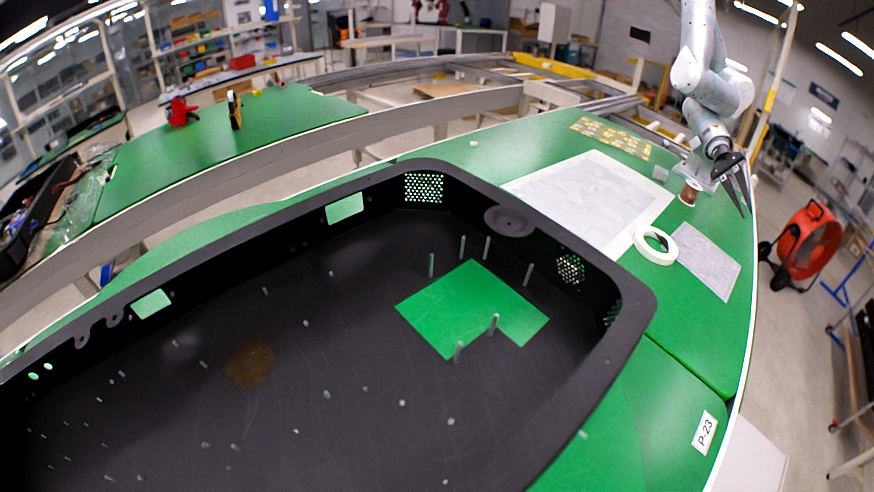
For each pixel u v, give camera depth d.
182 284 0.386
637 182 0.812
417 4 4.480
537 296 0.450
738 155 0.485
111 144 1.781
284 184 2.285
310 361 0.372
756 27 3.179
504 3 4.424
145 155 1.019
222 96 4.095
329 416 0.321
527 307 0.438
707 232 0.645
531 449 0.211
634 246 0.598
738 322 0.429
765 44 3.212
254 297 0.444
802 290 1.346
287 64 2.470
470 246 0.529
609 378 0.250
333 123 1.087
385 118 1.205
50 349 0.230
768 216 2.218
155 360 0.348
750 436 0.271
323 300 0.444
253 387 0.340
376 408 0.331
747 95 0.569
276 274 0.479
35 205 0.620
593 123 1.174
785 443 0.679
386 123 1.222
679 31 4.870
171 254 0.513
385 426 0.316
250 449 0.282
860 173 2.136
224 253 0.413
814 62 2.296
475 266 0.498
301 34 7.704
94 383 0.298
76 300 1.369
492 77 1.996
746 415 0.876
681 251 0.585
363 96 1.860
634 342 0.276
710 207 0.742
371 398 0.340
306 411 0.324
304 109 1.221
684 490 0.243
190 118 1.328
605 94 4.374
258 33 6.518
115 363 0.331
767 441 0.251
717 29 0.527
